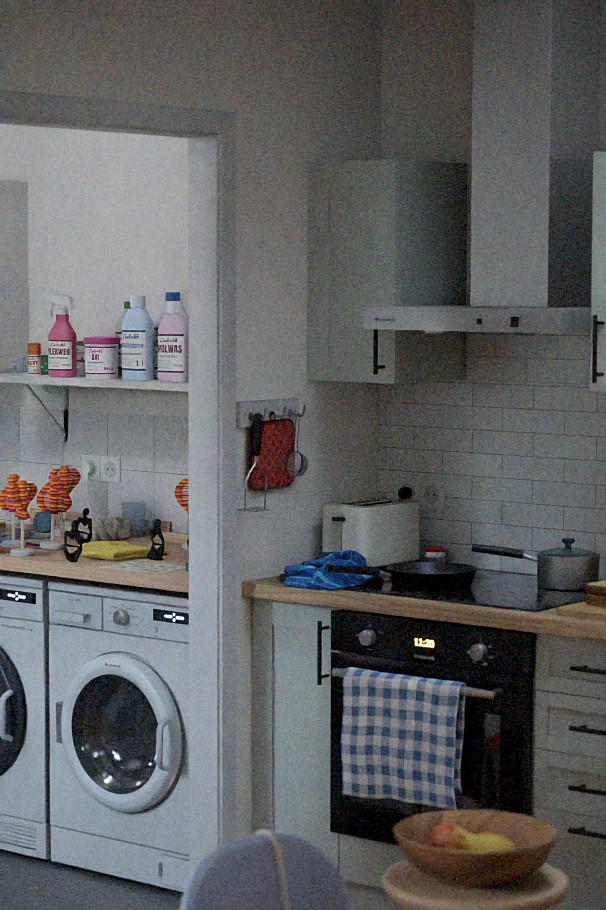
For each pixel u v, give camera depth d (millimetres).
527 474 5950
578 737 5236
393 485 6235
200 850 5820
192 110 5530
